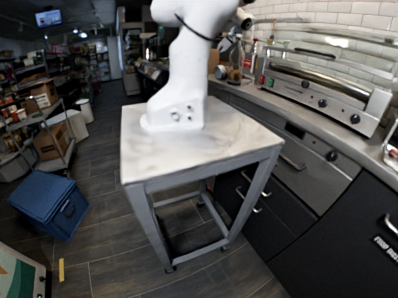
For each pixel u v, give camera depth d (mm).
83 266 725
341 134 343
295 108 493
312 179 436
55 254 733
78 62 3050
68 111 1905
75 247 818
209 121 468
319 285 406
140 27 2930
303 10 678
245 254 891
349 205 319
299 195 495
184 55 329
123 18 2680
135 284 702
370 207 258
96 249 844
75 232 913
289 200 543
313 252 445
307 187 459
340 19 511
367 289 229
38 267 521
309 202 457
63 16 2553
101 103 3467
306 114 450
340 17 505
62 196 826
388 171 207
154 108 381
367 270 243
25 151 1323
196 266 830
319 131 373
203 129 423
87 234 922
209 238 997
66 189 872
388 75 217
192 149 342
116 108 3106
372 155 258
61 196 822
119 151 1808
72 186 935
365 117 311
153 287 702
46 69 1757
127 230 1004
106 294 618
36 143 1126
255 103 584
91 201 1174
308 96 482
